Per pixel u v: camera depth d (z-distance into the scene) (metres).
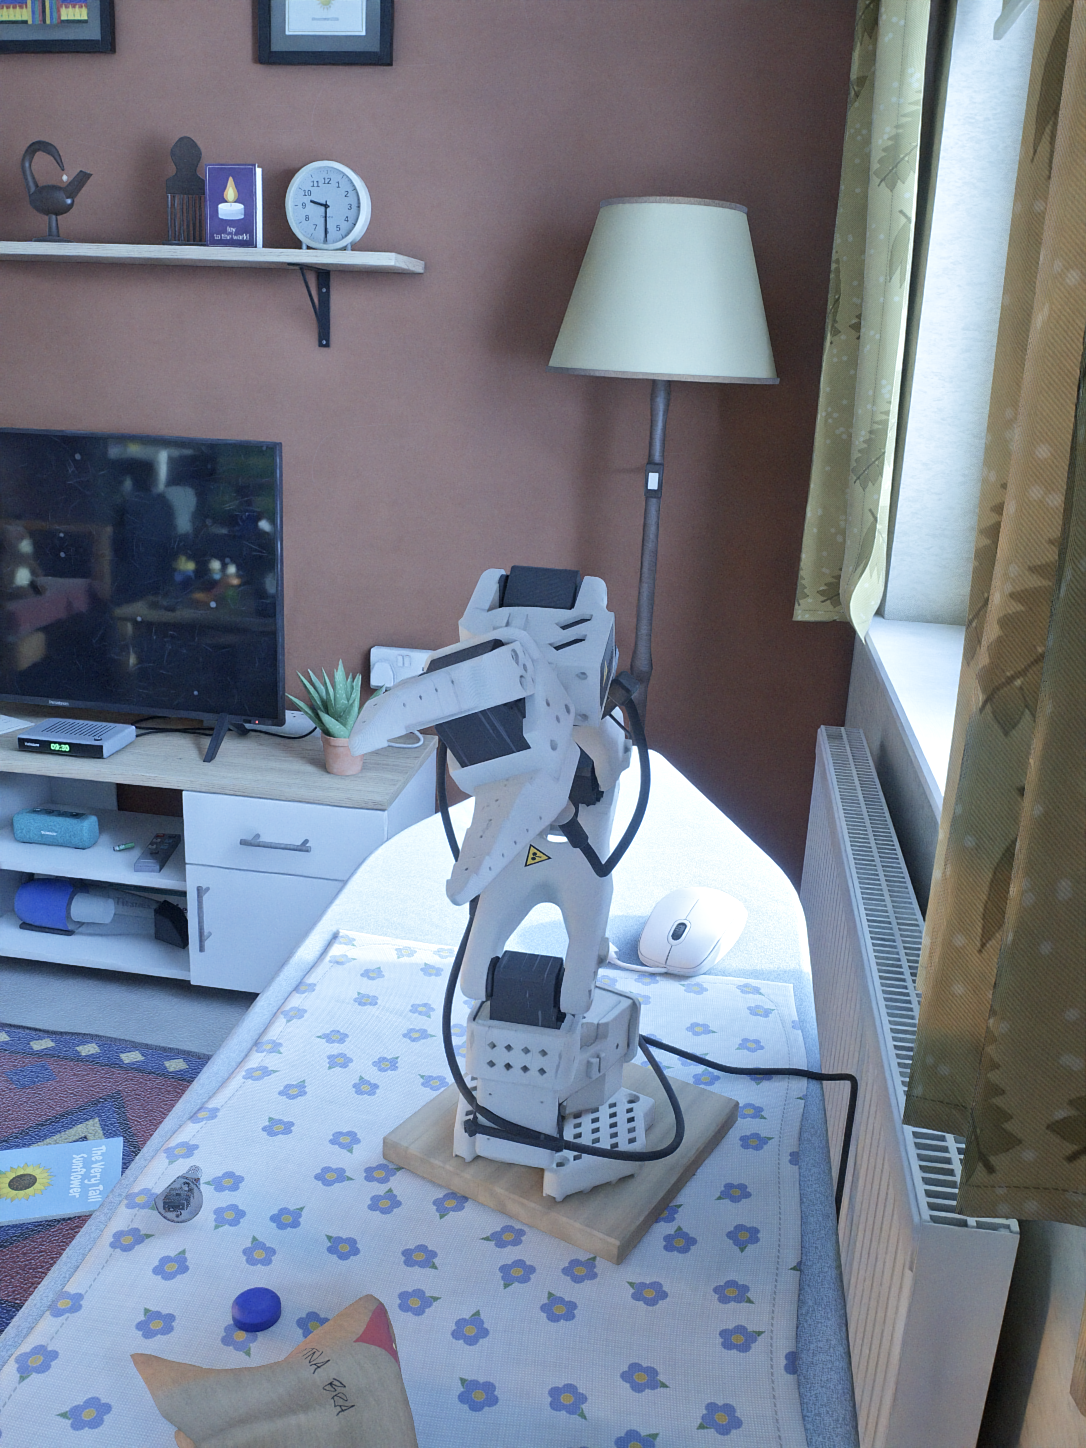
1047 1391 0.830
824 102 2.212
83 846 2.534
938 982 0.676
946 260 1.892
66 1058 2.272
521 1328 0.556
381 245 2.401
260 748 2.511
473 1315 0.562
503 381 2.439
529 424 2.454
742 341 2.015
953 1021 0.678
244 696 2.463
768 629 2.496
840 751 1.848
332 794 2.286
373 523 2.560
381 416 2.495
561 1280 0.586
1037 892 0.576
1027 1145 0.619
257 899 2.373
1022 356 0.719
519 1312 0.565
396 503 2.540
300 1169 0.656
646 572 2.256
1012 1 1.630
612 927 0.955
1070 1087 0.609
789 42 2.193
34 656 2.509
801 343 2.334
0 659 2.523
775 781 2.583
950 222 1.876
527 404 2.444
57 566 2.446
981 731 0.632
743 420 2.390
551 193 2.327
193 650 2.452
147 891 2.663
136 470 2.365
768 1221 0.633
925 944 0.850
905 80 1.688
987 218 1.867
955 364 1.932
